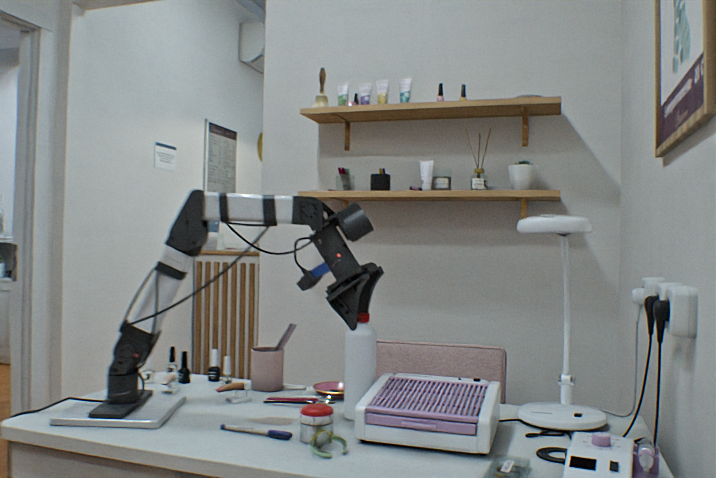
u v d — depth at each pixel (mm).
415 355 1999
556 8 2126
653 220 1369
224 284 3814
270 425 1192
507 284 2167
